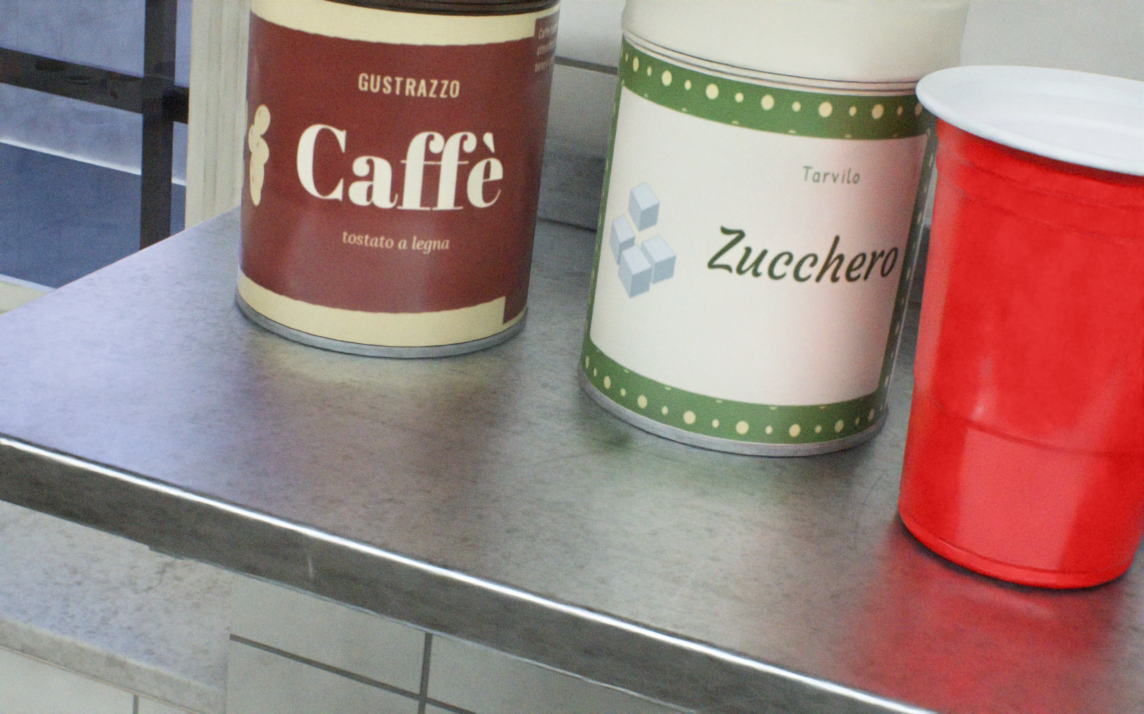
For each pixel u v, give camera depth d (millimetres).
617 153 497
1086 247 398
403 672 786
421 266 522
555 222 674
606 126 666
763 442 494
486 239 530
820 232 471
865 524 463
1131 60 589
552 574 419
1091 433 418
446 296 530
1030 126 464
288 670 810
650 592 417
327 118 506
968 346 424
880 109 462
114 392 487
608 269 506
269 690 819
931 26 460
